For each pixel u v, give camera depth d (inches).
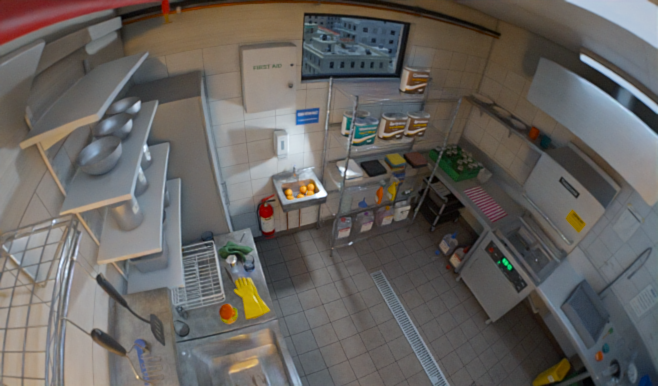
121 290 34.47
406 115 79.19
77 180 25.44
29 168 16.85
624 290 48.94
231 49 60.72
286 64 63.87
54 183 21.62
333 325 91.92
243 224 106.42
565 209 55.82
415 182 126.25
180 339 51.32
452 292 103.23
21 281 13.05
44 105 19.41
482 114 105.15
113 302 30.19
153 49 51.91
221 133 76.50
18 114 13.60
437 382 77.96
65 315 10.48
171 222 47.05
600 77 48.58
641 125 25.49
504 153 99.06
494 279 85.10
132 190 25.35
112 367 23.22
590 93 36.07
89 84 24.72
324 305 97.70
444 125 111.29
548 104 48.10
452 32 78.54
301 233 122.75
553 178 58.38
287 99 71.12
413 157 103.34
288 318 92.79
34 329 12.77
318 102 82.02
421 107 99.03
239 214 101.90
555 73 43.29
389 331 90.75
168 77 57.50
